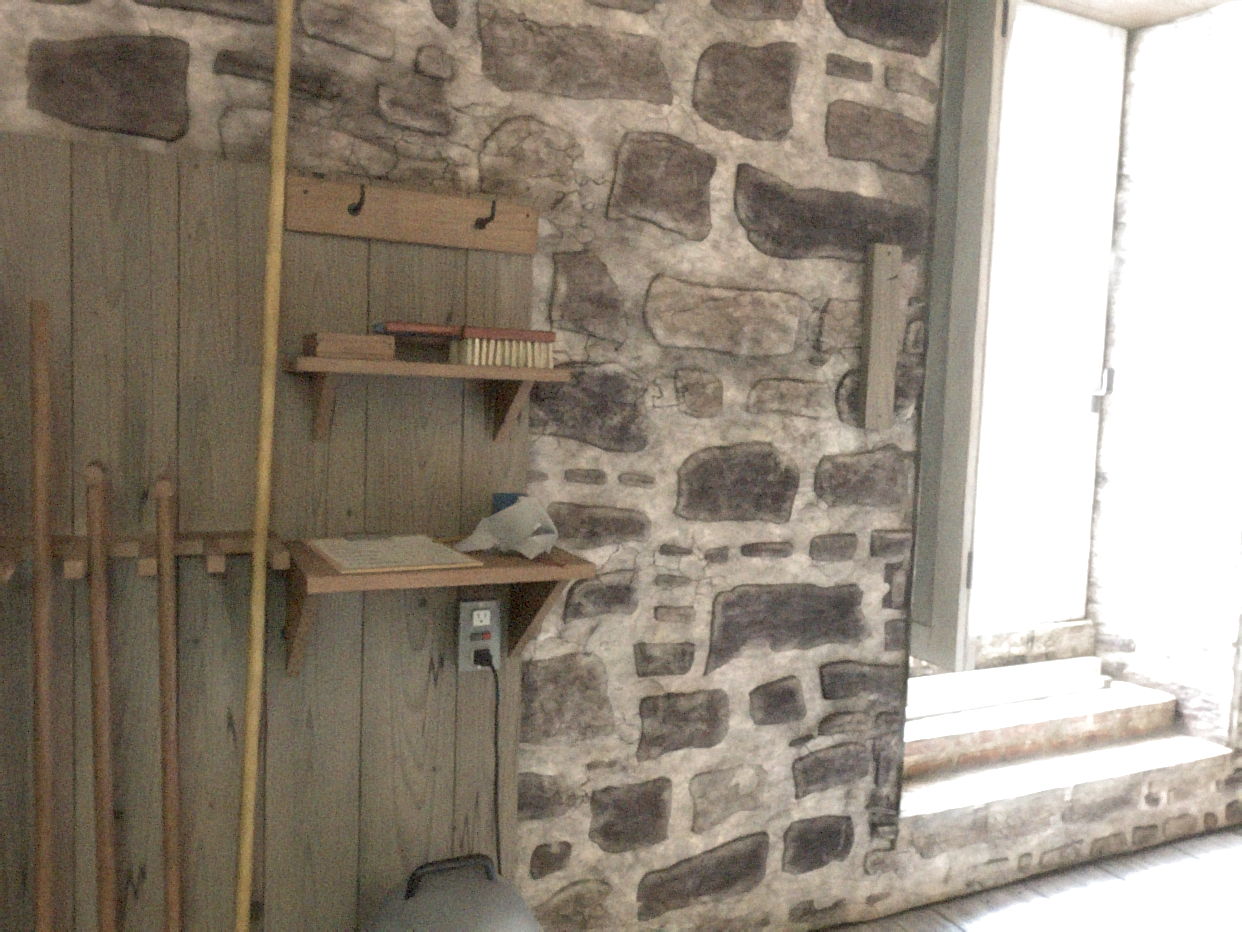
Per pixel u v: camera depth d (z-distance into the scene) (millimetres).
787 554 2185
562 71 1866
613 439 1977
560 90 1874
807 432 2194
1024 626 3183
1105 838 2744
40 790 1398
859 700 2327
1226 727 2964
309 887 1754
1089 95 3214
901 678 2378
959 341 2364
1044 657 3223
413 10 1743
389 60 1737
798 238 2130
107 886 1446
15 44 1492
